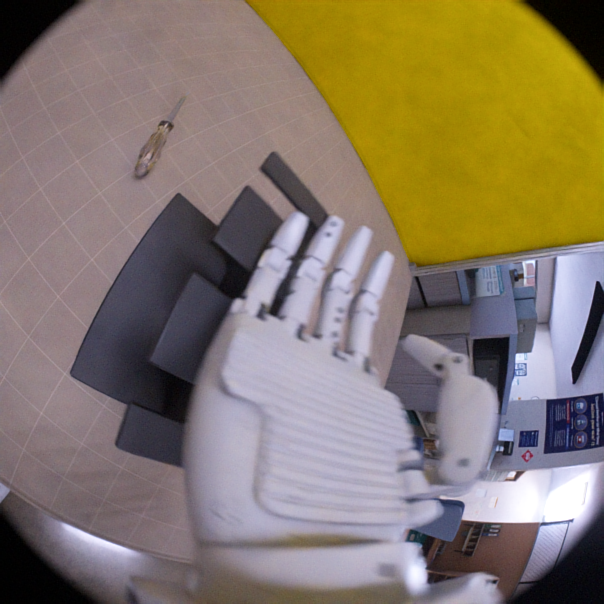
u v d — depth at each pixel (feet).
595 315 7.049
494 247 1.832
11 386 0.327
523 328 2.691
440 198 1.808
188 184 0.799
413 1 0.730
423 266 2.332
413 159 1.675
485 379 3.183
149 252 0.673
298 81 1.368
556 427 5.470
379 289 0.506
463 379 0.301
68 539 1.179
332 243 0.482
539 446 5.525
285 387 0.232
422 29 0.885
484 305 2.966
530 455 5.556
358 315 0.479
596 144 0.685
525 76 0.751
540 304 18.362
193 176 0.814
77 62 0.387
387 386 4.586
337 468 0.179
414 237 2.180
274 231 0.519
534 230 1.502
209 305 0.398
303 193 0.602
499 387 3.995
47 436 0.377
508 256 1.753
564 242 1.378
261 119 1.085
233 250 0.441
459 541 7.266
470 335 2.806
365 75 1.330
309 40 1.233
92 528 0.366
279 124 1.181
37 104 0.328
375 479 0.185
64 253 0.490
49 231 0.451
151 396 0.631
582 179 0.957
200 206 0.834
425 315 3.497
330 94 1.544
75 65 0.386
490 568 4.831
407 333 3.457
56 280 0.471
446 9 0.678
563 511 5.104
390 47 1.090
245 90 1.014
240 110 0.987
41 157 0.397
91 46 0.402
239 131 0.979
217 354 0.253
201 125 0.835
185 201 0.769
